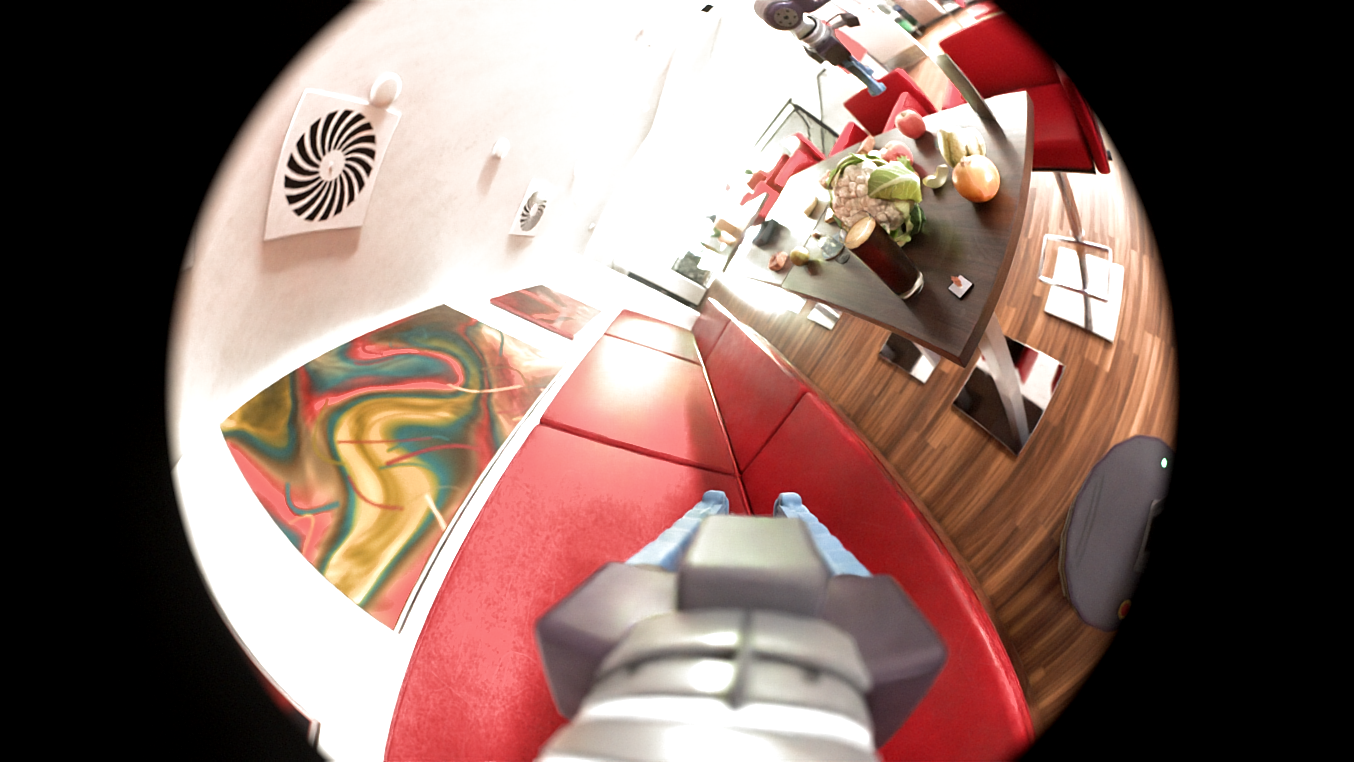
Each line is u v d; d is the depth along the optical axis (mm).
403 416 720
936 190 287
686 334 3267
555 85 1095
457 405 924
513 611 442
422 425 751
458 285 1645
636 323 2923
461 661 285
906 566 396
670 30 1382
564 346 1954
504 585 487
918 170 331
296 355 464
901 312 348
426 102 461
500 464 897
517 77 782
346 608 219
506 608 441
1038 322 499
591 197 3269
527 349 1554
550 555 611
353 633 188
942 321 268
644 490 951
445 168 880
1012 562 375
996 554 457
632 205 5298
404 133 490
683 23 1377
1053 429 385
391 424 663
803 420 972
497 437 926
